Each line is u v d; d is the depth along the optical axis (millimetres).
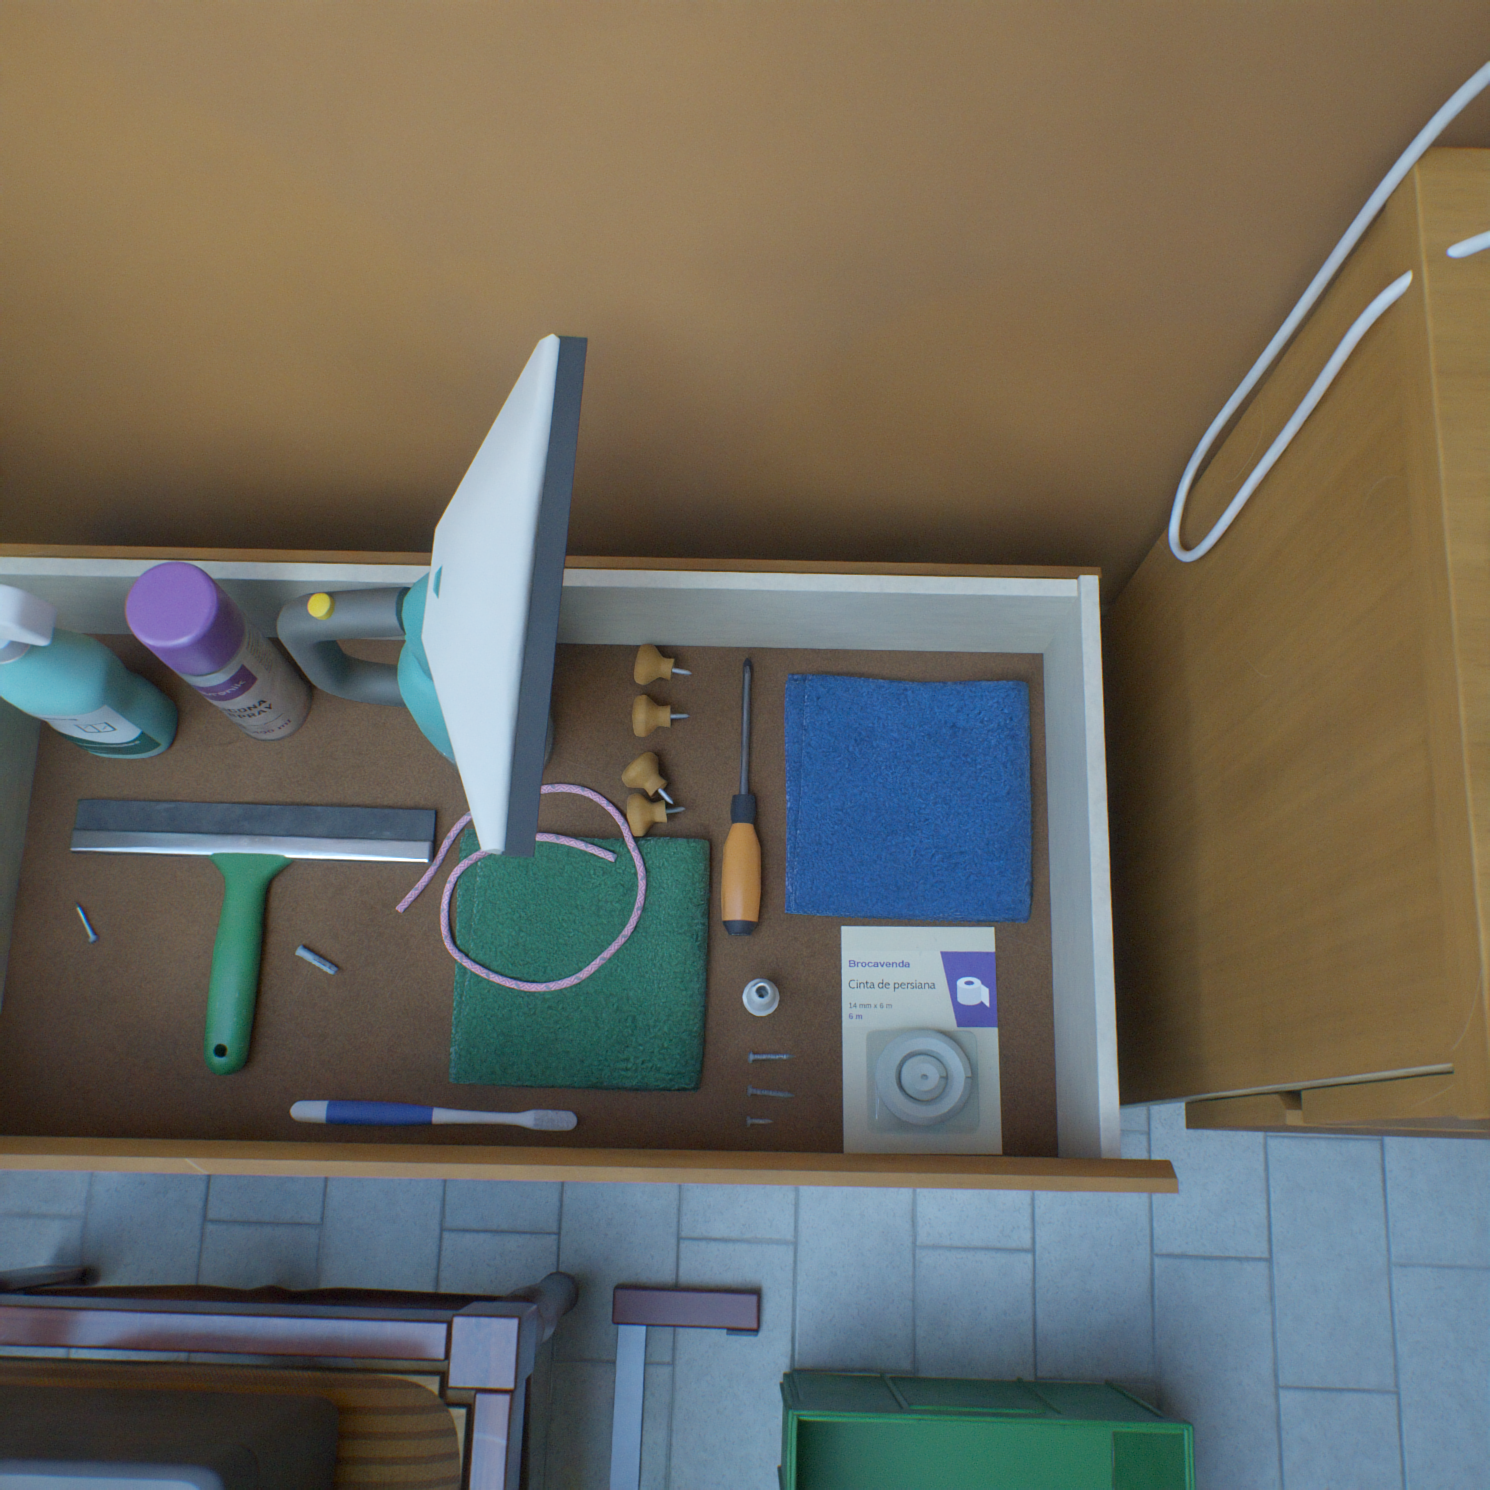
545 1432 1267
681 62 706
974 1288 1297
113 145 780
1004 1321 1291
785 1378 1238
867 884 1063
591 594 1018
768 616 1053
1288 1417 1273
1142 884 1145
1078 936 981
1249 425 931
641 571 1007
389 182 802
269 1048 1043
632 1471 1249
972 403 1014
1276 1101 879
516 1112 1034
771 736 1100
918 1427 1261
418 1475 845
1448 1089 666
